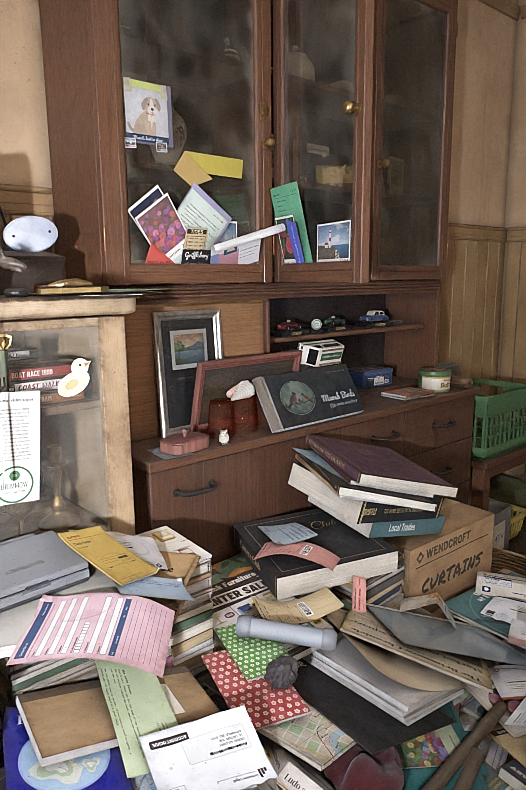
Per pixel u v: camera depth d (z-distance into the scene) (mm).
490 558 1766
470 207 2847
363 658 1198
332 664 1162
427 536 1595
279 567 1338
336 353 1806
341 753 947
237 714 917
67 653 819
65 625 879
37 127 1535
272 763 924
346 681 1140
